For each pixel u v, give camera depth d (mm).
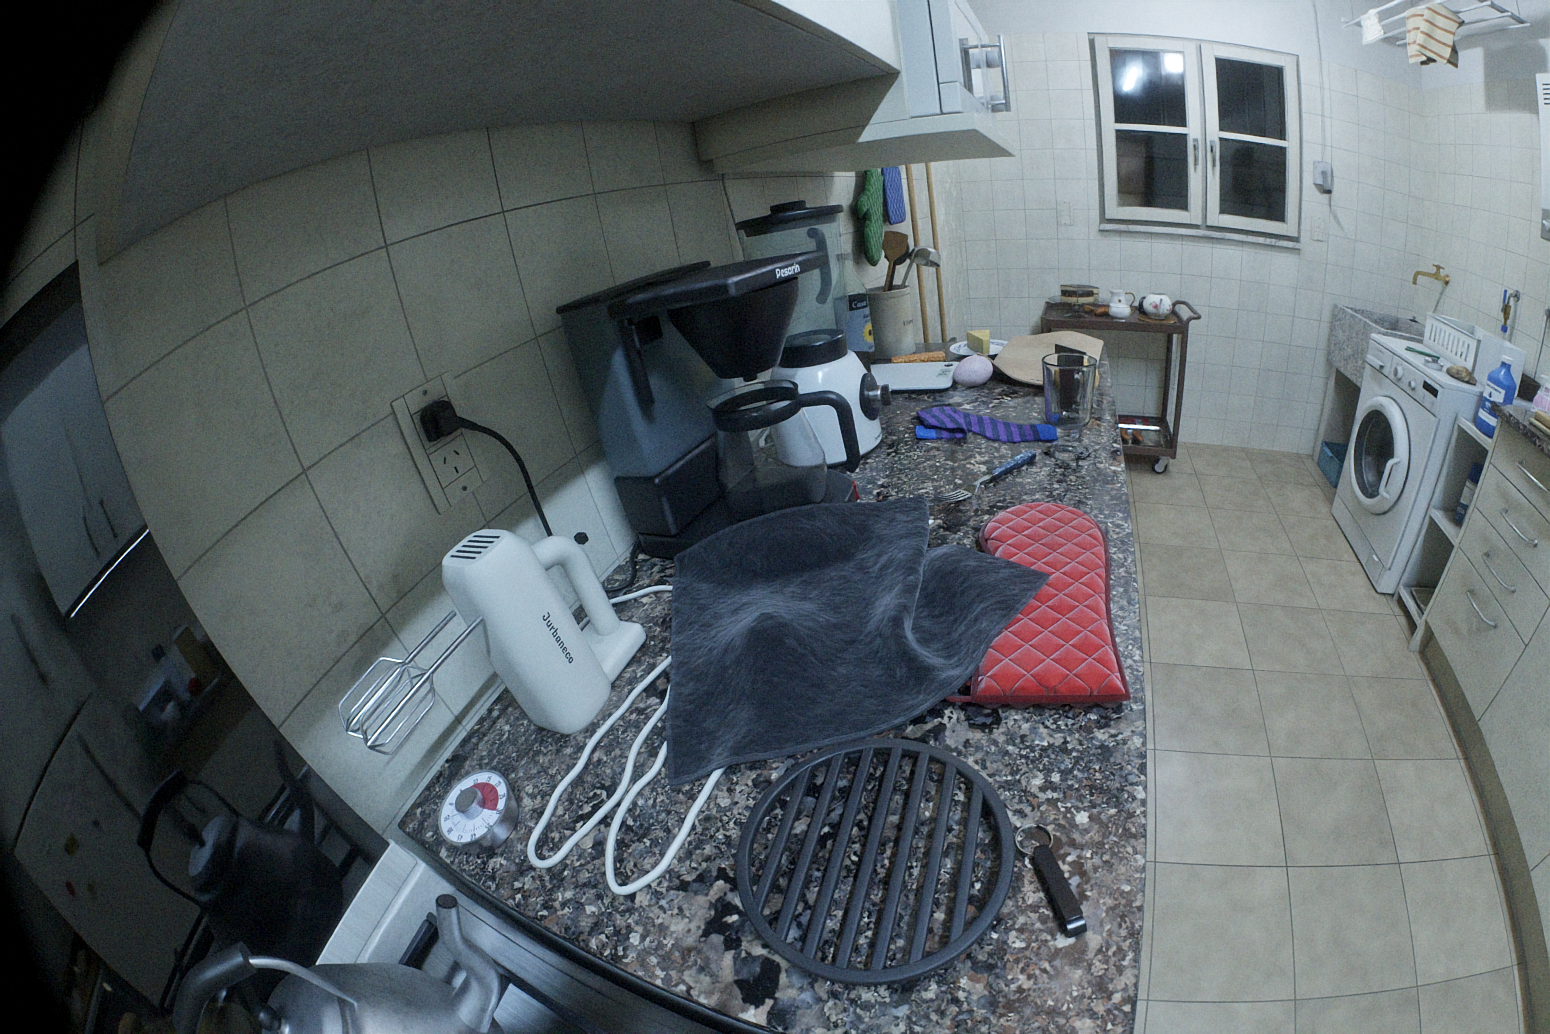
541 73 292
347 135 205
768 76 506
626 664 524
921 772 387
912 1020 267
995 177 2295
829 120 637
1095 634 464
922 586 565
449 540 452
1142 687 447
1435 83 1164
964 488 737
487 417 478
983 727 435
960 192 2381
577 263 550
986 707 447
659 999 414
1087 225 2331
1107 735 414
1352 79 1429
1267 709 1443
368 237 295
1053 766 398
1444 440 1331
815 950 291
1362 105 1492
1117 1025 248
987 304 2706
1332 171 1768
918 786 378
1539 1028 467
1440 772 1134
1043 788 385
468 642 481
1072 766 396
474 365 449
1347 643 1583
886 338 1266
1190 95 1774
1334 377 2280
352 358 317
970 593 526
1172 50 1658
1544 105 526
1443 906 851
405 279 348
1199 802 1258
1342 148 1676
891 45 525
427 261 364
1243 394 2601
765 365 560
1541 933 615
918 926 299
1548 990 503
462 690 473
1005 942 300
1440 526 1394
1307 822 1144
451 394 425
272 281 219
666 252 696
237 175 132
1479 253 1347
